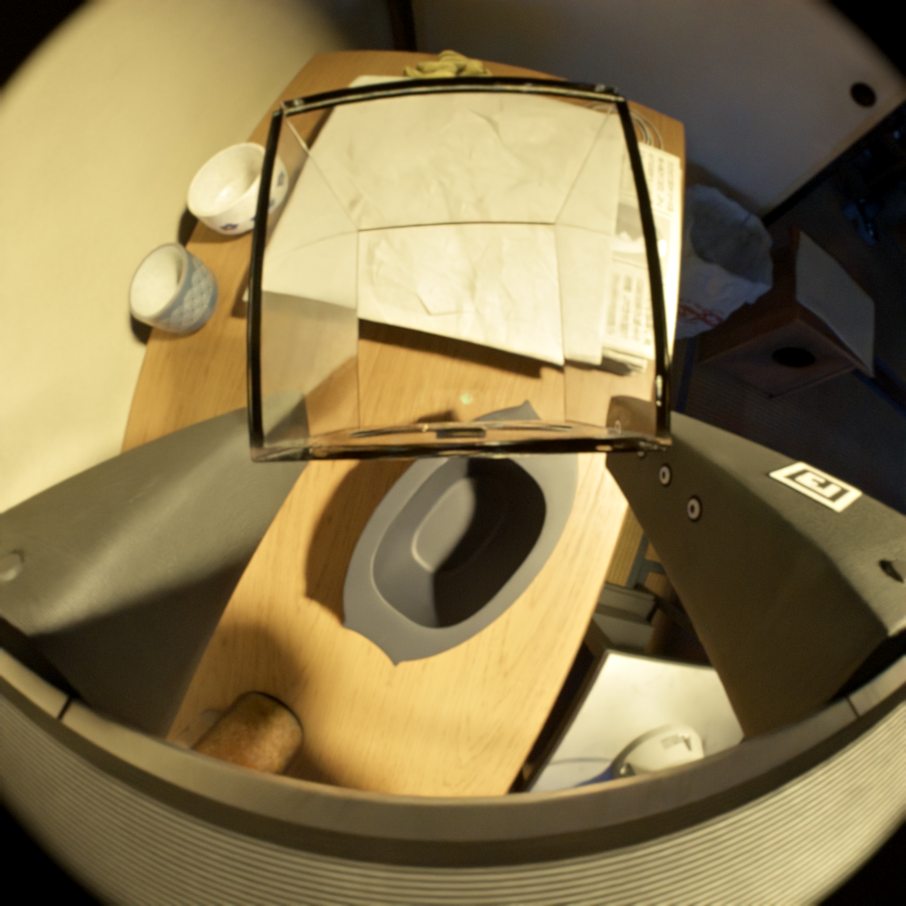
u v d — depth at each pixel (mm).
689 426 73
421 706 310
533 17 431
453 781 308
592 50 476
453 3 428
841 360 680
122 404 353
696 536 57
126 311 317
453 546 310
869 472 1053
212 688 313
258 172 306
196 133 289
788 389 953
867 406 1059
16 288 165
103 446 335
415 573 299
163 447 58
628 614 871
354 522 315
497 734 309
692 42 357
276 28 278
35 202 146
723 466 54
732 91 422
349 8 360
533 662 310
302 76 329
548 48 505
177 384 320
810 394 1065
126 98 173
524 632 311
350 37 420
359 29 423
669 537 66
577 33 444
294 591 314
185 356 321
